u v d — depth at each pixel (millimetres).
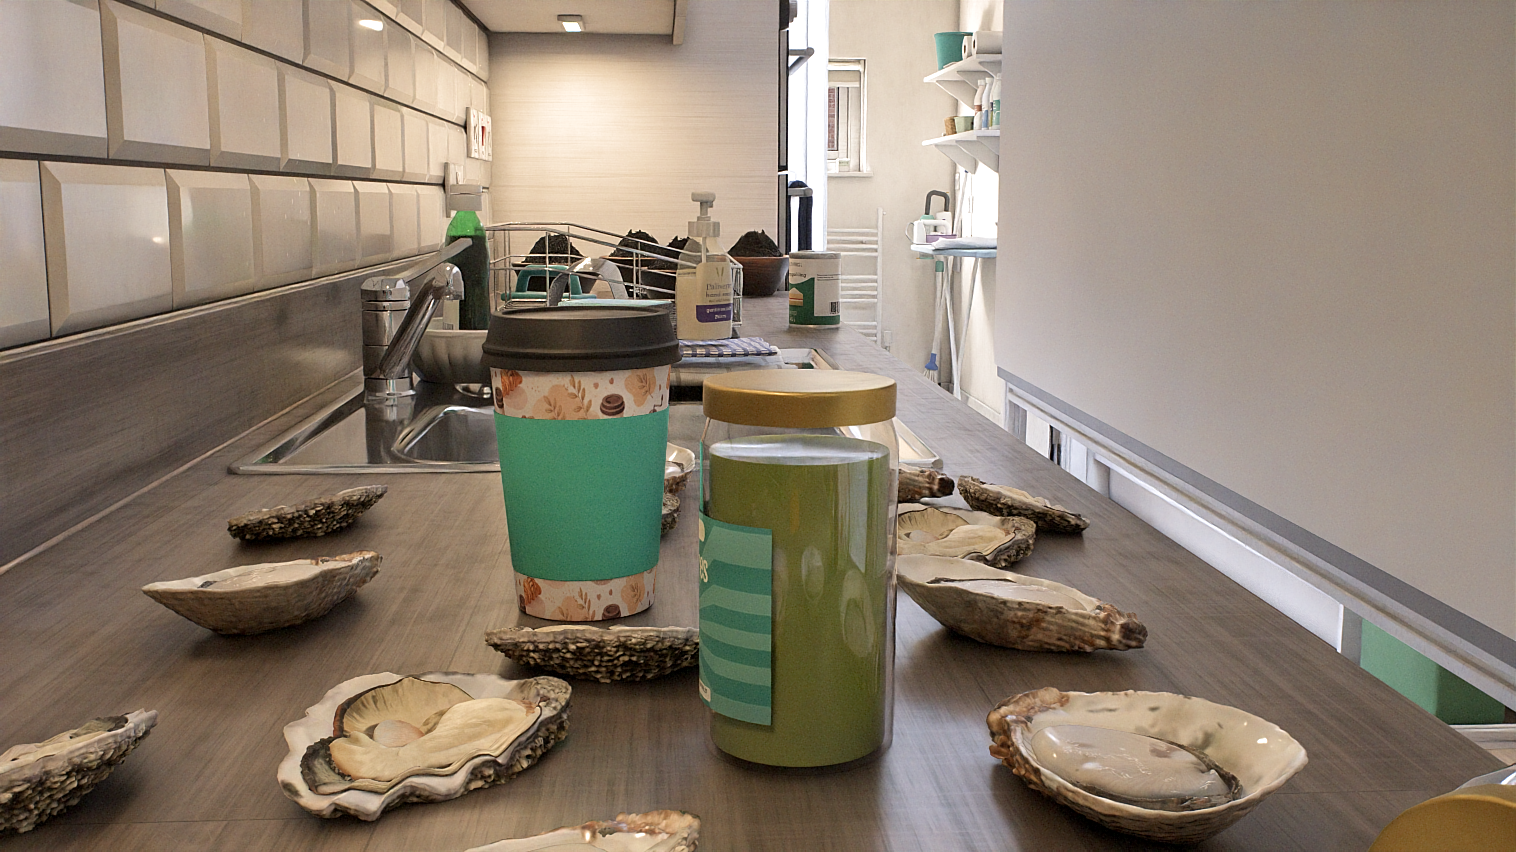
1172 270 1474
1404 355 998
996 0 6902
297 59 1365
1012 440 1123
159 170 989
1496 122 884
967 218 7588
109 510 851
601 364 608
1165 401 1497
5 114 746
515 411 622
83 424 819
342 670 569
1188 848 415
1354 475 1074
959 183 7770
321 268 1445
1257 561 4057
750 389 451
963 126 6782
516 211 2911
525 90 2877
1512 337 868
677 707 529
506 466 635
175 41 1009
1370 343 1048
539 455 619
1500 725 2459
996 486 857
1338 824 431
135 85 932
